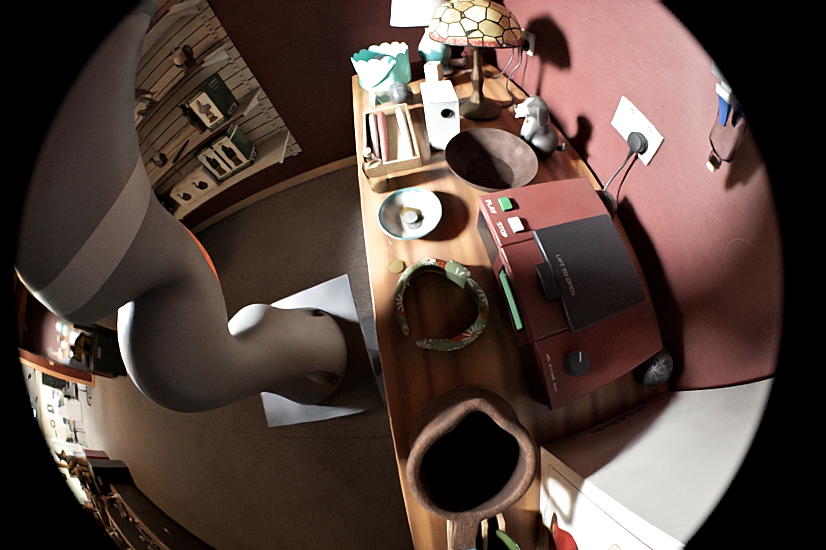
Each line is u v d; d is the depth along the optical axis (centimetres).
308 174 156.7
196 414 118.9
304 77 90.7
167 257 14.7
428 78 54.4
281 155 109.8
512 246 29.6
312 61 83.0
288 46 70.8
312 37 69.9
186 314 19.8
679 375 21.9
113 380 156.4
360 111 59.7
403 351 36.4
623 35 11.5
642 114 19.4
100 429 141.0
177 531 68.3
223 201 157.0
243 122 103.2
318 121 120.0
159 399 16.4
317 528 84.5
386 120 54.7
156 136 80.0
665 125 15.8
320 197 152.5
